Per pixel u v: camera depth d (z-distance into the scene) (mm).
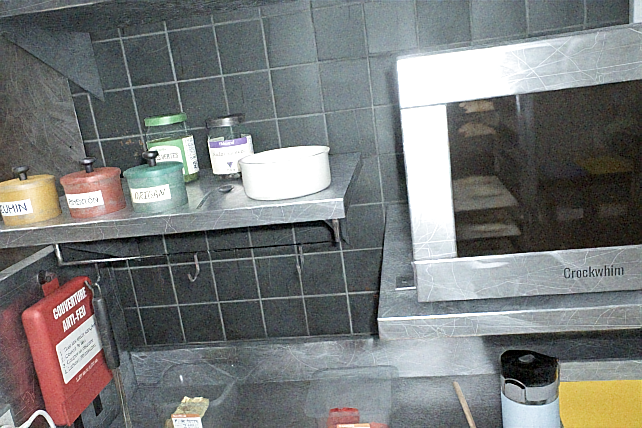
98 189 878
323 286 1261
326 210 794
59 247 913
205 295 1308
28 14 844
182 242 1280
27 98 1233
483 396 1166
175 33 1155
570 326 645
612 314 635
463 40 1084
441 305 689
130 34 1168
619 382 1114
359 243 1222
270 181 812
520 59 578
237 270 1280
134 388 1365
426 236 642
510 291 646
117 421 1255
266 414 1203
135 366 1361
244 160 883
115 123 1225
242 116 1019
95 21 1017
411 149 618
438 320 666
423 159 619
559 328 648
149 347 1367
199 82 1175
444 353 1241
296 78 1146
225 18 1133
